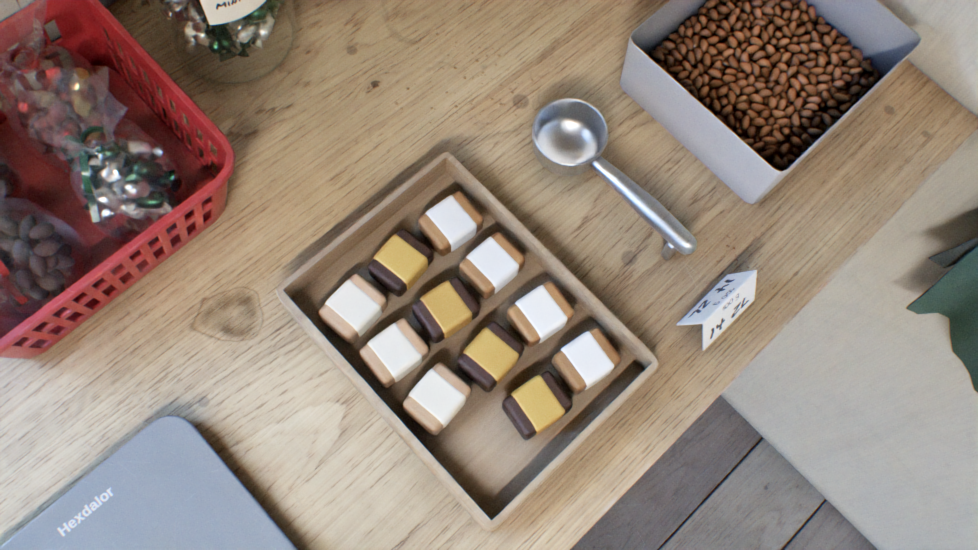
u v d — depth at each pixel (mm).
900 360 1094
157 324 658
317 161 711
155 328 657
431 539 618
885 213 727
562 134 729
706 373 671
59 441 625
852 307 1098
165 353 651
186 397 641
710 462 1548
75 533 588
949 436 1123
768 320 688
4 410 630
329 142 718
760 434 1571
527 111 739
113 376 643
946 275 841
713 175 729
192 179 695
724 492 1532
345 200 701
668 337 679
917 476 1250
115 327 655
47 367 642
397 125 727
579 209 711
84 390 638
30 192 683
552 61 757
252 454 630
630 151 732
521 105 740
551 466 610
